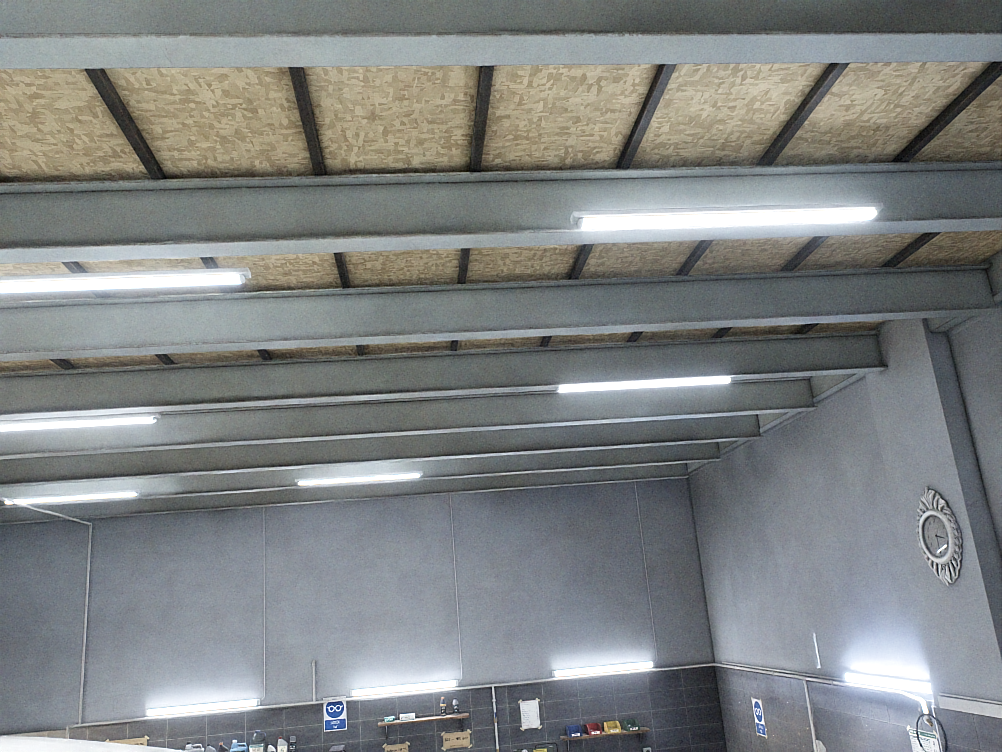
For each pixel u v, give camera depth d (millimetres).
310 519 9718
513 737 9253
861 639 6436
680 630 9777
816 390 6713
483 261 4133
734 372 5562
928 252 4509
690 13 2212
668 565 9980
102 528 9461
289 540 9627
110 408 5030
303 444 7376
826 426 6805
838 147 3343
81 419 5230
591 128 3060
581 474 9838
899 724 5958
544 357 5458
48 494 8110
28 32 2001
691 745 9415
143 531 9496
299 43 2033
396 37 2041
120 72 2544
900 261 4494
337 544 9668
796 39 2178
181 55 2040
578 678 9511
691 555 10042
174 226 3085
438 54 2116
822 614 7042
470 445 7523
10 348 4013
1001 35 2233
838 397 6590
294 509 9732
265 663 9227
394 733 9144
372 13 2113
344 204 3179
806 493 7215
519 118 2959
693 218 3117
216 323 4150
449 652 9452
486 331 4222
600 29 2169
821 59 2269
